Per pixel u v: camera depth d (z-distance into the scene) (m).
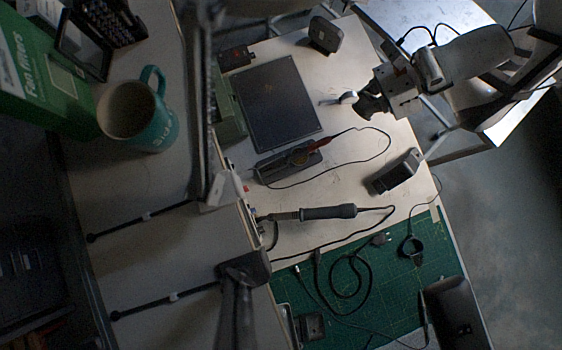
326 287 0.787
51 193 1.675
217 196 0.353
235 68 0.861
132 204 0.400
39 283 1.390
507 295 1.592
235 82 0.854
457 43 0.478
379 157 0.834
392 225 0.807
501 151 1.701
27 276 1.336
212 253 0.392
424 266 0.793
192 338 0.378
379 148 0.837
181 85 0.422
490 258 1.620
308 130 0.836
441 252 0.797
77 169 0.407
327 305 0.781
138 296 0.385
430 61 0.454
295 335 0.723
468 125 0.545
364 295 0.784
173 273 0.389
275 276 0.792
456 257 0.795
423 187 0.823
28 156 1.704
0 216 1.309
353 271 0.792
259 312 0.383
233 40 1.790
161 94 0.394
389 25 0.910
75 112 0.356
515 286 1.598
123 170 0.406
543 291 1.593
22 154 1.706
